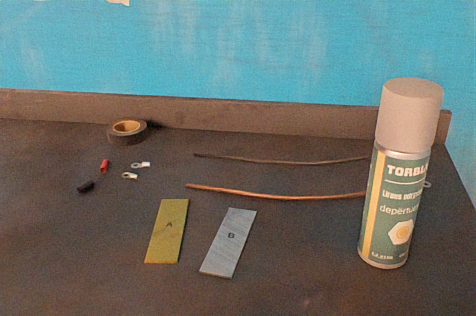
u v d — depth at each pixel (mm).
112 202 567
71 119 764
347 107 682
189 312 418
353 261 472
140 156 664
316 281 448
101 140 708
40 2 693
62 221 535
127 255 484
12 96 758
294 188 588
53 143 702
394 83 394
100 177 617
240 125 721
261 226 523
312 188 587
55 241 505
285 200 566
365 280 449
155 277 456
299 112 694
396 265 462
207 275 457
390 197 420
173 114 729
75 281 453
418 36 635
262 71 696
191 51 697
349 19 637
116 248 494
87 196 579
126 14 683
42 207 560
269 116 705
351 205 555
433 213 539
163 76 725
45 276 459
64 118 765
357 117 684
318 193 578
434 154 658
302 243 497
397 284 444
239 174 619
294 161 636
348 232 512
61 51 730
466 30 621
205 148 682
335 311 416
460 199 563
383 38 643
